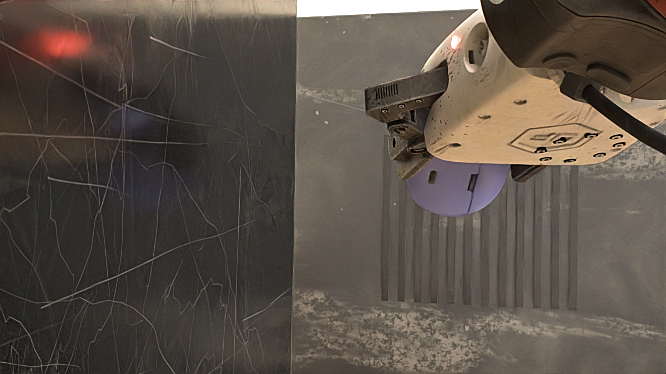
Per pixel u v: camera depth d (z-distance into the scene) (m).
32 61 0.234
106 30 0.279
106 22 0.279
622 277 0.668
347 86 0.730
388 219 0.718
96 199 0.273
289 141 0.541
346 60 0.730
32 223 0.235
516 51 0.360
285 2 0.526
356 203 0.726
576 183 0.678
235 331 0.429
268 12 0.485
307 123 0.739
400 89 0.461
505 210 0.692
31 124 0.234
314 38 0.738
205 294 0.382
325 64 0.735
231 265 0.420
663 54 0.341
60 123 0.250
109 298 0.284
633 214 0.667
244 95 0.439
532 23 0.343
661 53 0.341
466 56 0.428
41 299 0.240
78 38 0.260
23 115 0.230
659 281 0.661
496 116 0.425
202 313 0.378
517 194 0.690
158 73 0.324
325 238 0.733
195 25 0.364
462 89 0.428
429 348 0.708
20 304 0.230
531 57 0.357
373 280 0.721
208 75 0.382
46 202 0.242
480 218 0.698
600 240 0.673
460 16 0.705
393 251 0.717
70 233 0.257
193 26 0.361
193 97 0.362
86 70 0.265
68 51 0.254
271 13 0.492
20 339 0.230
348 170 0.728
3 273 0.221
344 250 0.728
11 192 0.224
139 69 0.306
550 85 0.397
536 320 0.685
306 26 0.740
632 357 0.666
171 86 0.337
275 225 0.508
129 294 0.300
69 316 0.257
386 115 0.475
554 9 0.329
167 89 0.333
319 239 0.734
